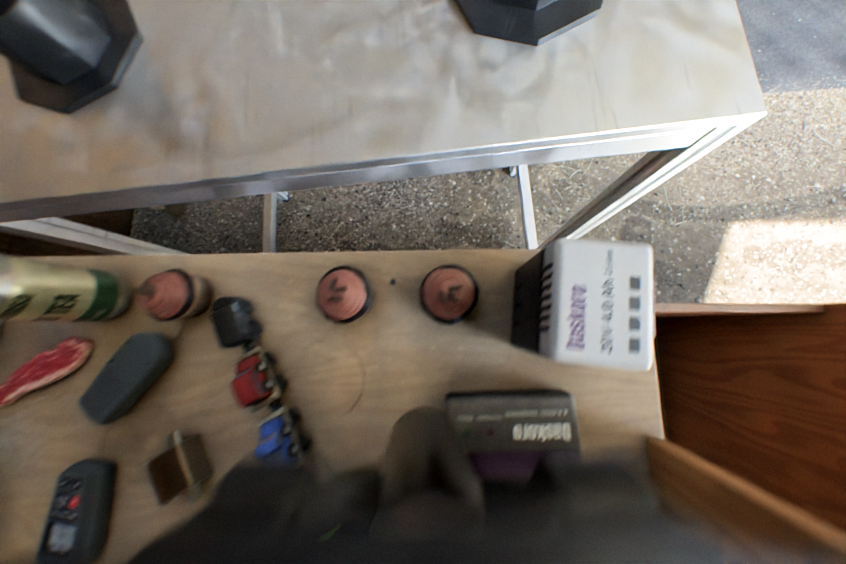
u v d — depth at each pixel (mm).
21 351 366
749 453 446
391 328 324
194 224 1357
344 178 377
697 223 1134
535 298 232
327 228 1286
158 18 403
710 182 1153
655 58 322
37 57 357
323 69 363
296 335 334
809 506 372
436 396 308
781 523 168
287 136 353
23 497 337
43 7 336
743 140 1165
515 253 324
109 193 373
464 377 309
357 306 291
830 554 146
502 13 340
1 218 426
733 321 470
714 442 504
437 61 349
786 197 1115
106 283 331
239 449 320
